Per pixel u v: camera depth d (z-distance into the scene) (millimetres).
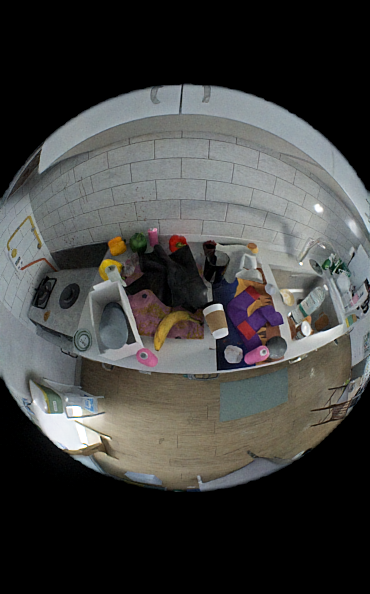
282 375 1016
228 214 582
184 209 574
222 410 874
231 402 920
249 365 384
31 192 223
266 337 438
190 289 488
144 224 632
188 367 388
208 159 373
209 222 625
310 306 514
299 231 586
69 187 372
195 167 408
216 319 417
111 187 449
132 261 587
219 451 546
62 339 459
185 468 355
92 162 309
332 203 337
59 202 418
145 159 365
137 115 69
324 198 346
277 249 711
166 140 297
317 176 247
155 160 375
